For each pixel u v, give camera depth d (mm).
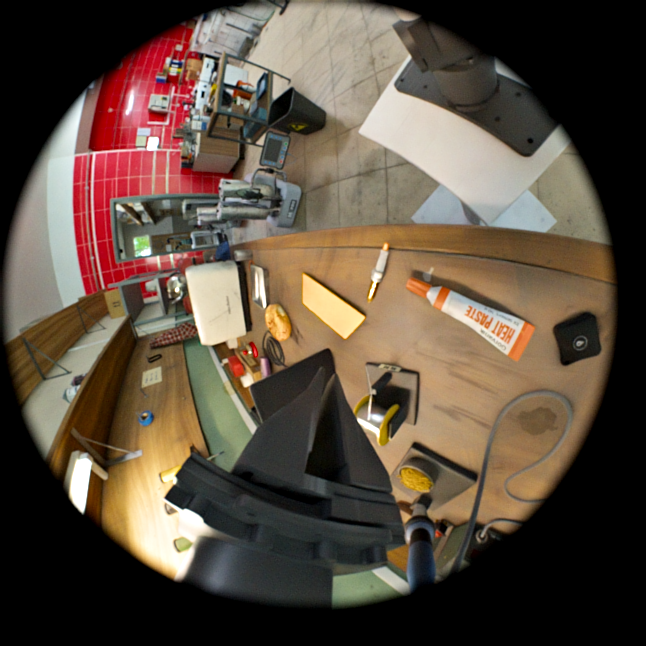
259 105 1244
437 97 103
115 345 651
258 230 2318
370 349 239
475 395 133
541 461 61
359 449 59
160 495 236
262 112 1158
